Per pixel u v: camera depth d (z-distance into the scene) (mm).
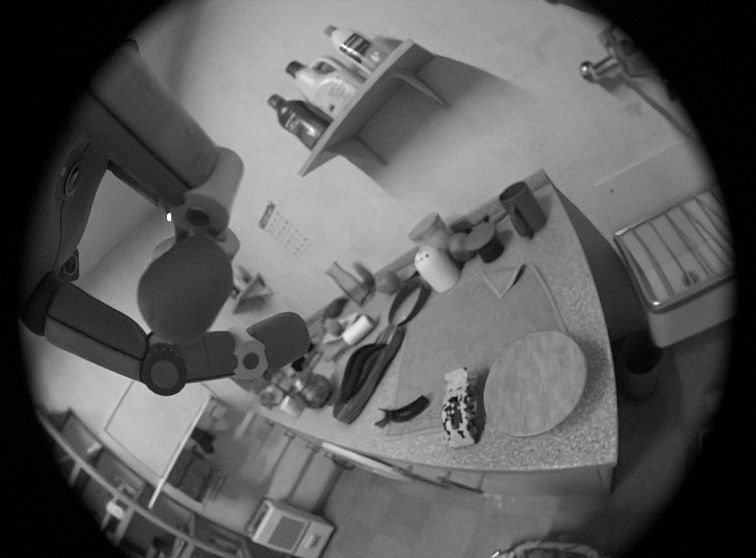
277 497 1322
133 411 933
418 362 505
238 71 581
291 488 1417
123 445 785
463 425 280
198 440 987
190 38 444
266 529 949
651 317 339
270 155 853
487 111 498
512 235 540
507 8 247
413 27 378
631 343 596
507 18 270
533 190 584
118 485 583
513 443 233
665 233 386
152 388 53
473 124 543
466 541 691
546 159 513
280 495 1343
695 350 384
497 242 524
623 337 730
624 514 304
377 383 564
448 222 805
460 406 295
